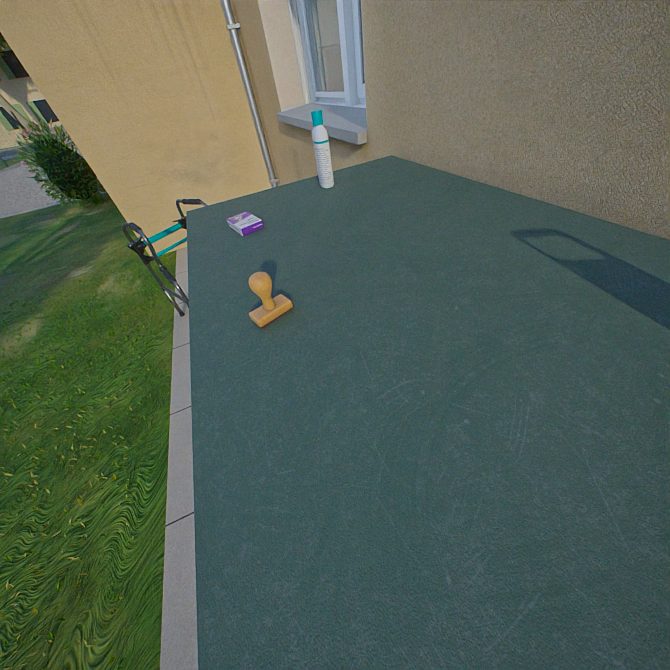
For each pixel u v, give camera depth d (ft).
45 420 5.734
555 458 0.777
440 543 0.679
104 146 8.500
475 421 0.882
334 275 1.599
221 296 1.602
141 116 8.422
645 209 1.508
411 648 0.567
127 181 9.204
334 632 0.597
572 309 1.165
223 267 1.852
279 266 1.760
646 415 0.826
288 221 2.268
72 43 7.145
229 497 0.820
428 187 2.386
